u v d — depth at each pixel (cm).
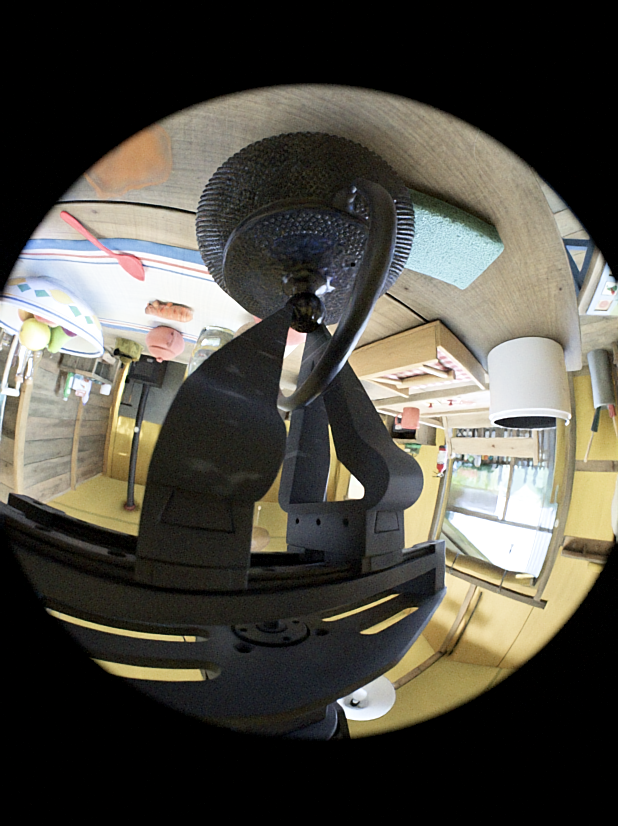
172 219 13.8
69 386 120.8
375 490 5.1
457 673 92.6
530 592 95.8
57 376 115.9
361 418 6.7
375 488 5.2
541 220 6.8
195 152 7.4
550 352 18.8
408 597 6.2
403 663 130.5
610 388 66.4
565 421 17.9
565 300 12.1
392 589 7.5
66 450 142.7
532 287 13.5
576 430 101.1
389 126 5.4
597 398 77.7
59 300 16.4
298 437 8.4
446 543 400.5
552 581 82.6
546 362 19.0
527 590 99.4
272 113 5.2
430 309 23.6
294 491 8.2
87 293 23.7
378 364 33.1
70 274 17.7
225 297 27.9
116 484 245.8
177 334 39.0
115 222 12.1
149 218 13.0
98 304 27.8
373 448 5.5
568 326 15.0
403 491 5.3
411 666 125.9
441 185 8.6
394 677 113.9
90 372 128.1
